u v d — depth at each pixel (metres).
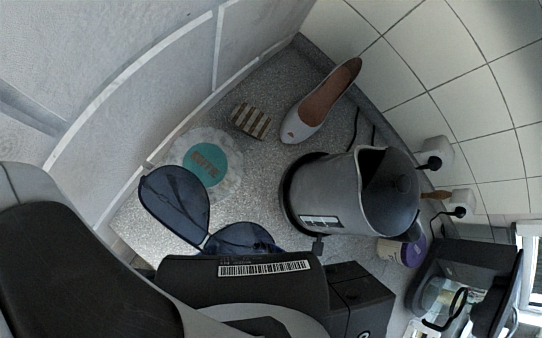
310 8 0.360
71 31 0.062
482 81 0.224
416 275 0.506
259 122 0.413
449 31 0.212
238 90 0.420
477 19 0.157
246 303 0.058
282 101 0.446
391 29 0.291
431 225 0.545
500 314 0.201
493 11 0.124
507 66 0.164
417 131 0.433
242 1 0.181
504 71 0.174
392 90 0.403
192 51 0.194
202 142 0.254
